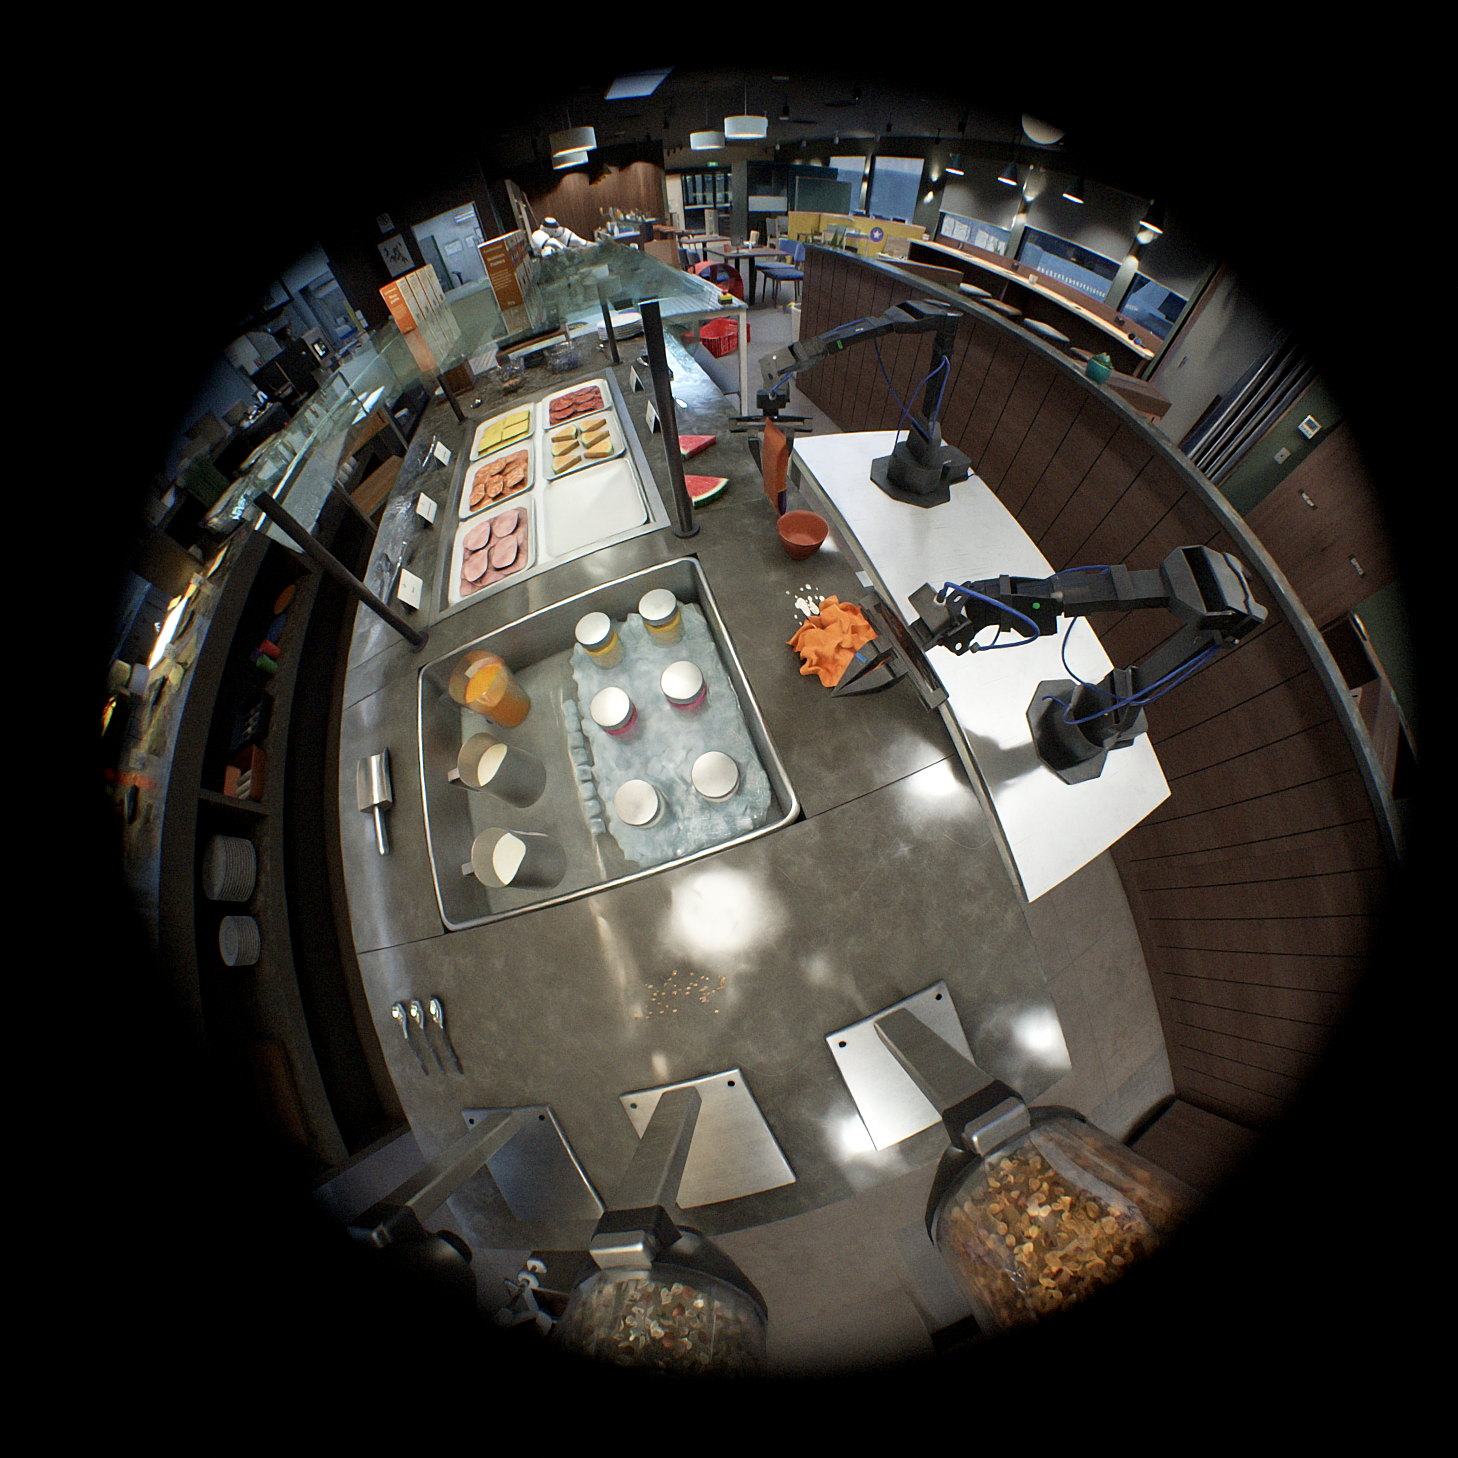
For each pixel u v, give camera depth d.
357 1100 0.795
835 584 0.687
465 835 0.622
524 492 0.831
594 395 1.001
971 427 1.356
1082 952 1.240
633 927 0.494
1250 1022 0.627
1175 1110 0.796
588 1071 0.414
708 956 0.484
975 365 1.142
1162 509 0.771
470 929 0.476
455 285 5.034
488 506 0.805
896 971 0.477
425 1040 0.391
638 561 0.702
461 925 0.475
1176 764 0.991
